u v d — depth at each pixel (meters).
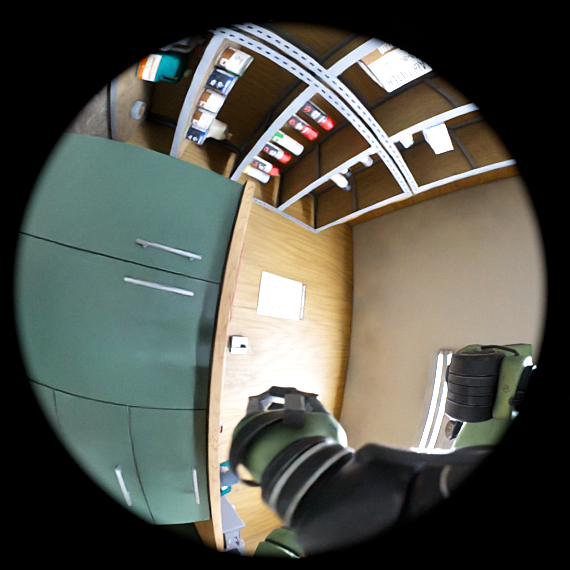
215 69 0.387
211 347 0.469
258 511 0.933
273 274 1.349
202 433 0.395
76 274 0.262
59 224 0.224
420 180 0.831
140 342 0.350
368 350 1.645
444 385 0.938
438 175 0.724
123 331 0.328
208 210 0.487
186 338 0.420
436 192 1.203
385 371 1.439
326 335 1.628
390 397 1.315
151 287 0.381
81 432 0.191
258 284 1.265
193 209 0.459
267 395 0.206
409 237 1.493
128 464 0.242
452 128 0.567
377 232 1.816
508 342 0.612
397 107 0.554
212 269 0.482
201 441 0.387
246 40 0.234
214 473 0.370
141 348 0.349
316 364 1.519
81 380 0.236
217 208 0.504
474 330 0.879
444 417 0.833
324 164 1.001
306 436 0.090
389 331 1.514
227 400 1.028
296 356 1.397
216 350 0.452
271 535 0.132
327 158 0.987
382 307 1.630
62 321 0.228
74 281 0.258
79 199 0.256
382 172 1.083
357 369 1.686
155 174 0.390
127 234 0.349
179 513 0.256
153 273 0.387
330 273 1.751
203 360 0.438
